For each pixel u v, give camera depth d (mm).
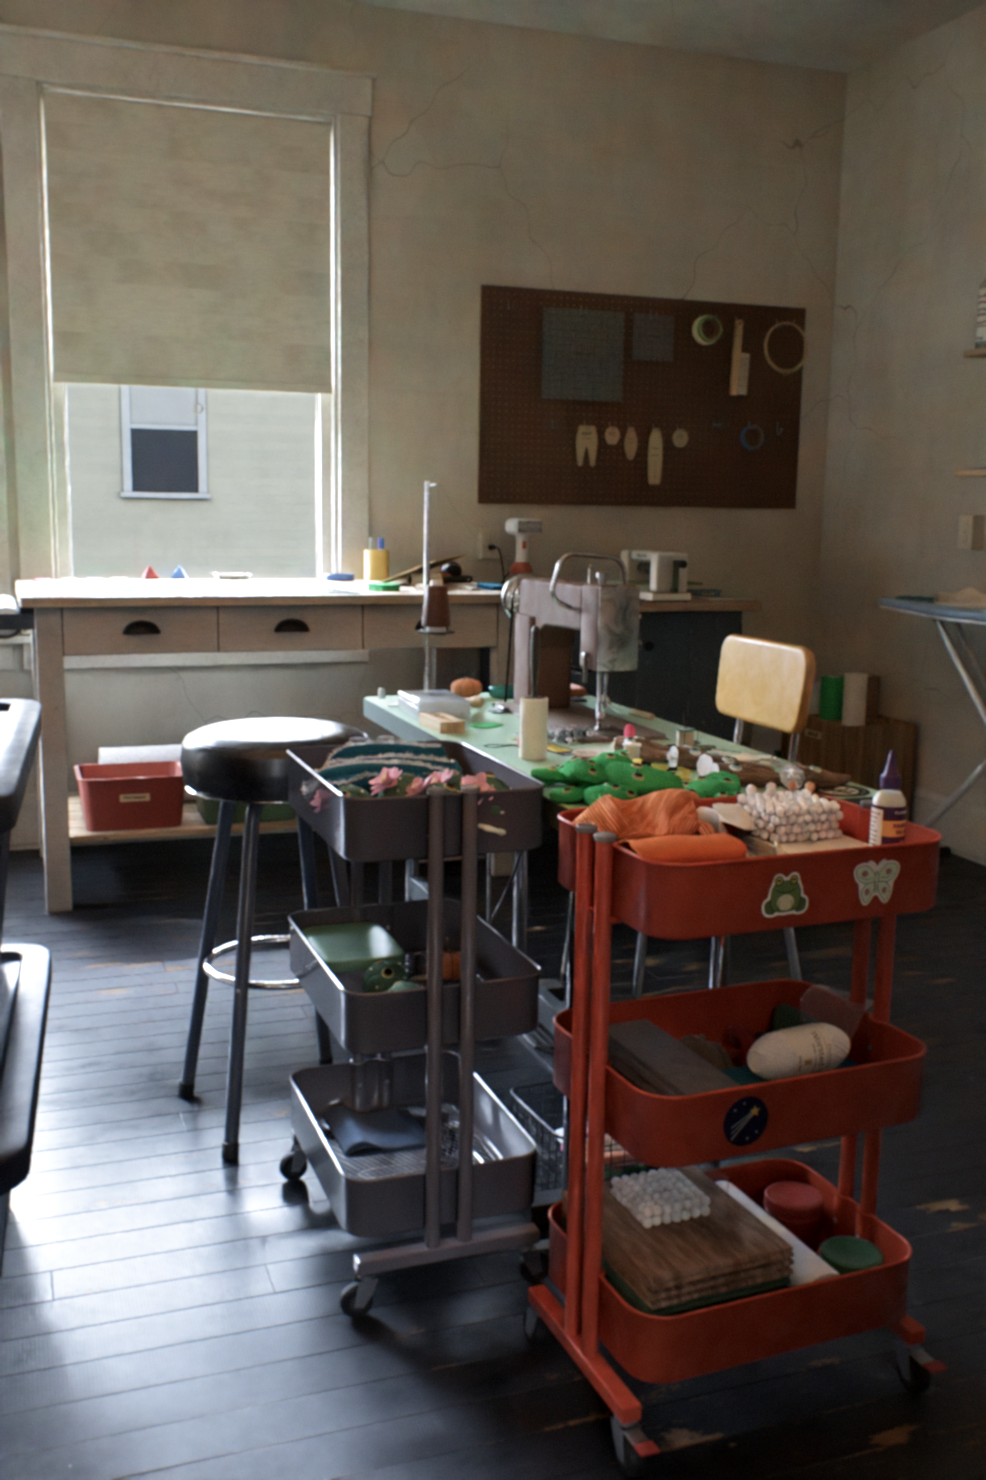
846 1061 1796
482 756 2224
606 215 4940
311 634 4011
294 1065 2856
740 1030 1907
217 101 4434
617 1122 1660
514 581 2912
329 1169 2053
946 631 4327
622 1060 1785
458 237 4771
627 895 1606
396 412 4798
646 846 1645
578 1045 1722
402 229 4702
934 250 4735
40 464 4415
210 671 4725
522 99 4769
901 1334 1825
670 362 5093
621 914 1623
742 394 5164
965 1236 2222
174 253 4466
